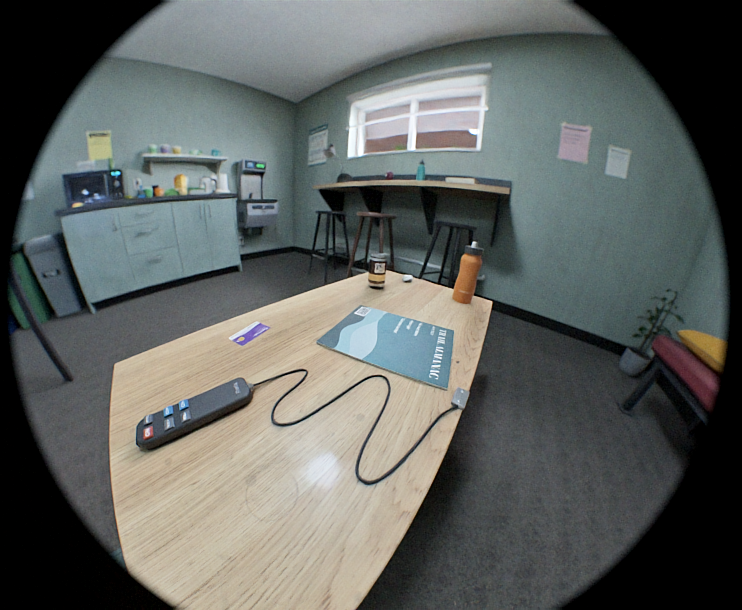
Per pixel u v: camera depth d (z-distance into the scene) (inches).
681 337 14.57
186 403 8.14
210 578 2.73
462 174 57.76
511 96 39.20
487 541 11.98
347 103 71.85
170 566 2.52
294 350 14.84
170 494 4.67
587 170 35.01
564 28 19.93
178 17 20.13
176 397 9.00
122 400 7.46
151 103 40.12
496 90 40.78
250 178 87.25
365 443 8.63
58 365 15.76
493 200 53.09
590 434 20.85
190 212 57.43
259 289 66.59
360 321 19.39
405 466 7.72
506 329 53.32
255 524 4.81
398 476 7.29
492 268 61.88
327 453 8.09
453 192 54.09
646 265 30.98
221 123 65.66
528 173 45.64
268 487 6.22
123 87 29.30
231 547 3.85
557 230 45.75
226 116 65.74
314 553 4.31
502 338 48.69
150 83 35.81
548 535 10.85
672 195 21.34
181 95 47.07
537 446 21.18
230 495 5.52
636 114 20.46
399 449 8.52
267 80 64.12
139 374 9.54
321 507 5.87
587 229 40.08
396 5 28.71
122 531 2.63
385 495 6.51
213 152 65.14
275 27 34.98
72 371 19.51
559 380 33.32
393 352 15.39
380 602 8.03
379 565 4.11
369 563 4.17
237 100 65.59
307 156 96.53
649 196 25.91
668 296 27.73
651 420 19.13
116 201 35.75
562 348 44.48
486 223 58.62
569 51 23.37
